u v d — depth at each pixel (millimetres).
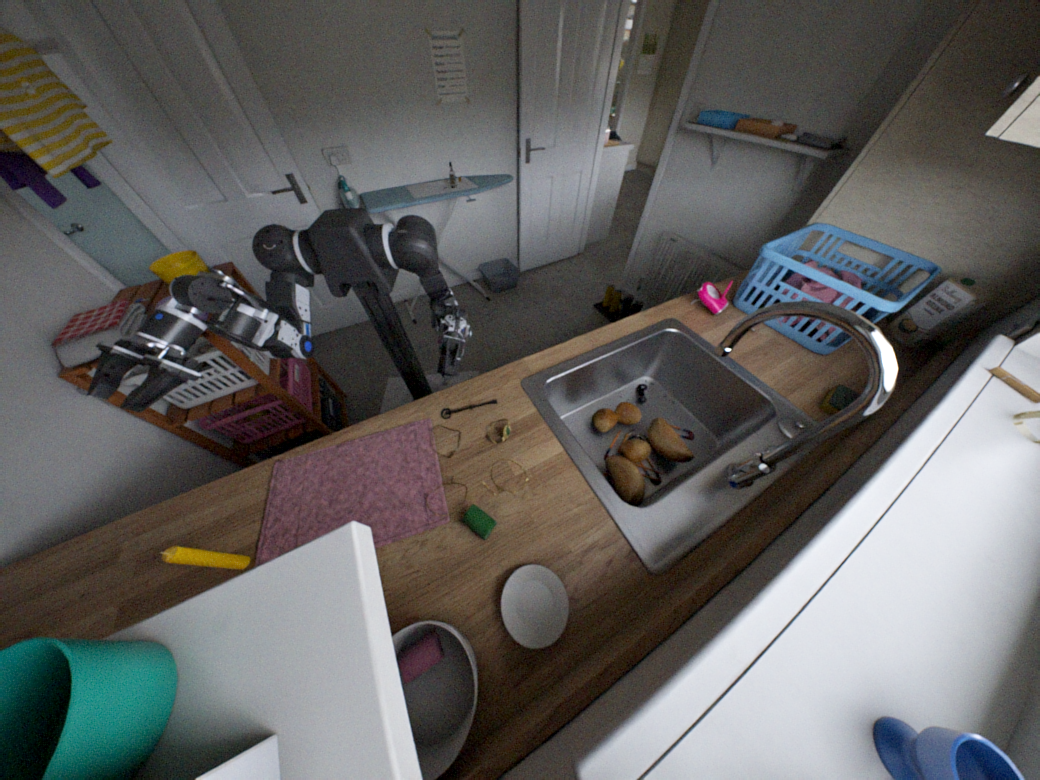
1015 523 277
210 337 801
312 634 102
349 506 521
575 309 2379
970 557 259
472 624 416
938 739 158
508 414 656
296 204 1553
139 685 80
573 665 386
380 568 461
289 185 1480
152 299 901
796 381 717
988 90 588
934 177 710
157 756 80
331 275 605
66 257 812
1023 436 345
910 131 714
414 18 1364
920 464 324
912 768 168
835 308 334
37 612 404
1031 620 225
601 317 2309
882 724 189
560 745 272
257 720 87
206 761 80
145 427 879
